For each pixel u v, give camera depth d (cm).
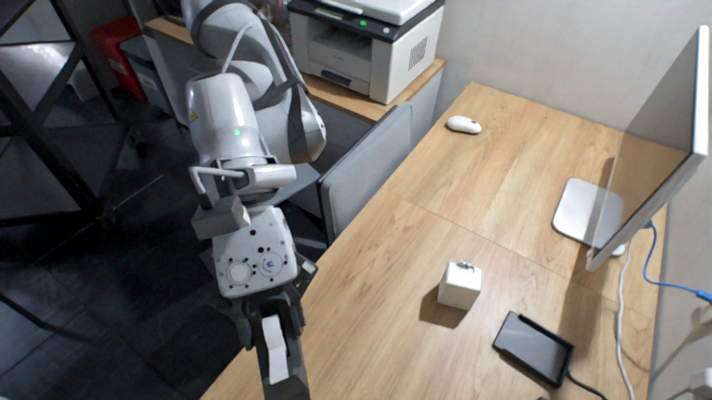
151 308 156.3
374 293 82.7
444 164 111.9
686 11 99.3
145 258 172.5
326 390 69.2
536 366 72.2
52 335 147.8
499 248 91.9
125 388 135.6
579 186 105.6
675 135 64.3
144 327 150.8
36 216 162.6
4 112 125.8
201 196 36.3
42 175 179.5
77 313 153.9
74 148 193.1
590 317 80.4
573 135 123.4
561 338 74.9
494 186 106.3
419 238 93.2
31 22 211.8
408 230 94.8
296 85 57.5
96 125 206.1
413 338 76.2
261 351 45.8
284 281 46.6
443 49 144.3
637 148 83.9
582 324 79.3
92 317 153.0
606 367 73.5
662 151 66.7
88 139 198.2
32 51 165.6
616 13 107.8
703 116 59.8
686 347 67.9
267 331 45.5
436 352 74.4
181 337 148.6
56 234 179.9
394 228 95.1
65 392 134.1
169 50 163.9
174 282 164.7
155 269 168.8
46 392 134.0
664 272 89.0
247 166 43.4
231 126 46.5
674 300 79.1
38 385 135.4
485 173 109.8
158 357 143.2
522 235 94.8
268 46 58.9
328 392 69.0
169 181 205.8
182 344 146.7
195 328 151.2
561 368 72.1
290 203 195.8
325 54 123.6
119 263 170.3
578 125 127.2
